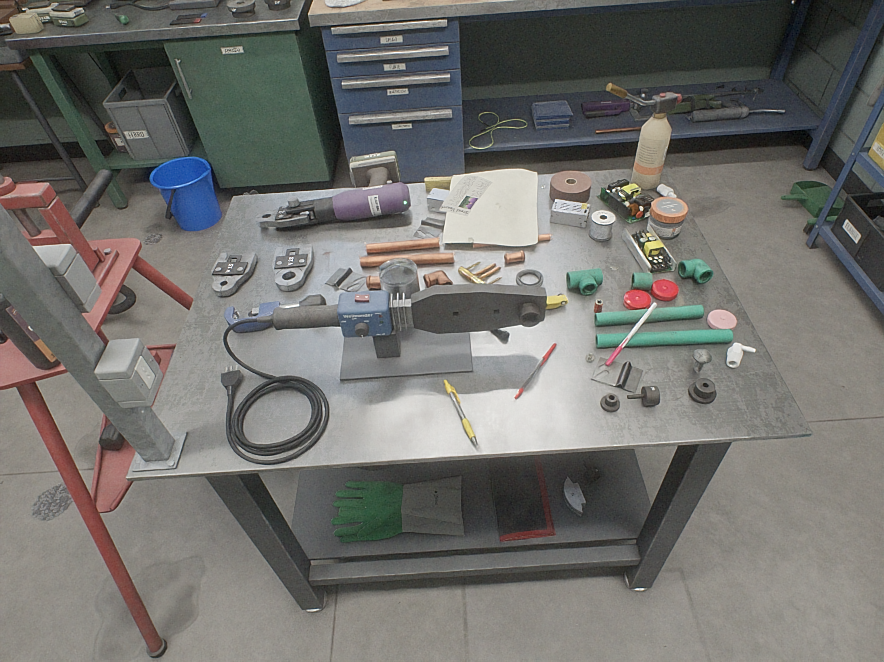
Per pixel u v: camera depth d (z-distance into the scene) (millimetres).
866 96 2609
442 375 1032
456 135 2678
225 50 2434
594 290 1145
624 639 1504
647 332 1048
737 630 1505
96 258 1264
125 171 3266
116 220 2937
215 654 1530
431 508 1534
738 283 2390
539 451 918
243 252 1305
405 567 1461
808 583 1575
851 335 2168
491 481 1594
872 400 1966
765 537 1667
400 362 1050
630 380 1000
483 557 1468
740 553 1639
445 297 963
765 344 2159
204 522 1787
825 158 2913
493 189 1357
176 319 2416
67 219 1177
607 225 1234
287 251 1262
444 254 1230
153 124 2786
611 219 1243
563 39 3040
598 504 1537
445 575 1468
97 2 2613
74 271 718
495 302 977
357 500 1567
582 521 1507
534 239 1254
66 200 3090
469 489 1586
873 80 2561
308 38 2636
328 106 2997
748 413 945
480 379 1022
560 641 1509
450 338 1084
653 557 1415
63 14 2367
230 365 1075
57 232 1166
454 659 1493
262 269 1261
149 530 1779
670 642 1494
